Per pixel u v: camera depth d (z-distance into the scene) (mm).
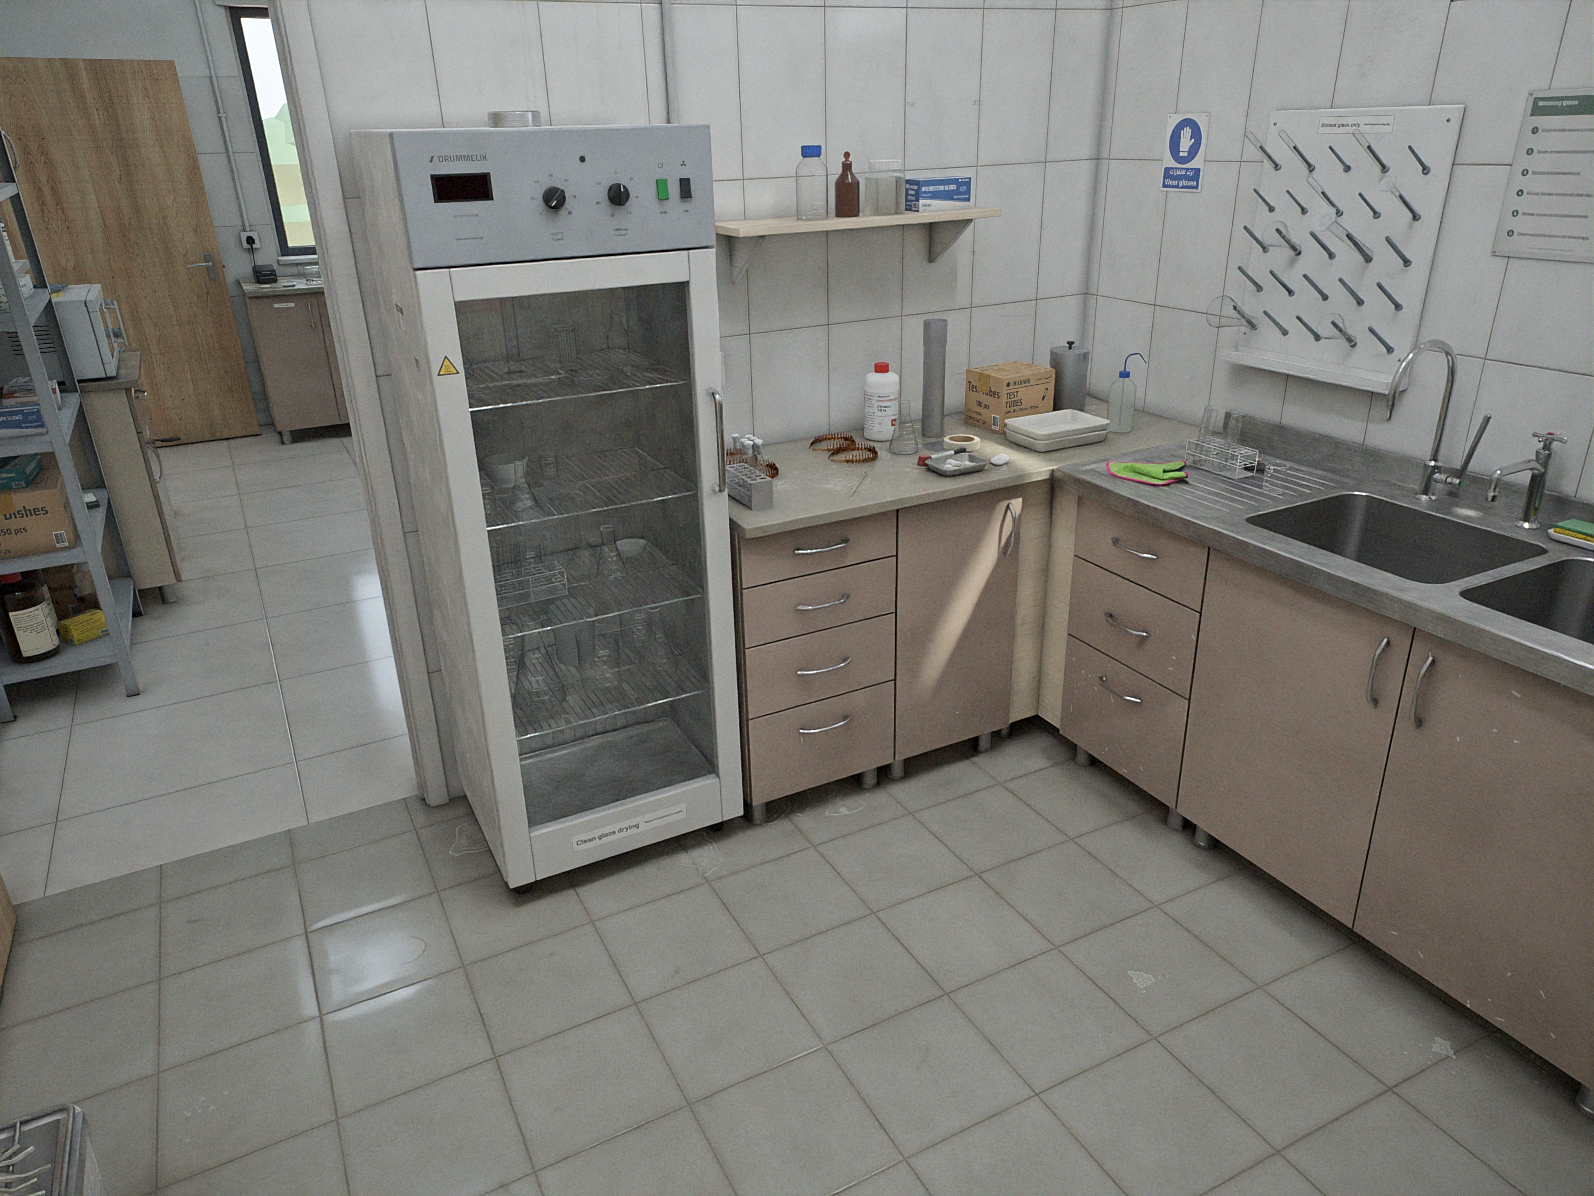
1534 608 2294
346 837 2998
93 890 2828
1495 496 2343
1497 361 2499
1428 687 2157
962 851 2866
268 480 6042
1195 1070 2210
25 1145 1806
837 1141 2075
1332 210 2759
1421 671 2132
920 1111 2132
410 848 2943
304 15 2369
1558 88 2296
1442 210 2536
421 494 2629
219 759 3388
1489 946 2160
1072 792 3101
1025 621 3172
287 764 3349
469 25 2526
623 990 2443
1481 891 2150
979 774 3196
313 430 7012
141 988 2502
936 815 3015
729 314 3045
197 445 6736
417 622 2918
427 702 3006
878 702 2996
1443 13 2463
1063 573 3083
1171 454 3044
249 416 6869
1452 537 2520
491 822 2694
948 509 2883
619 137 2186
